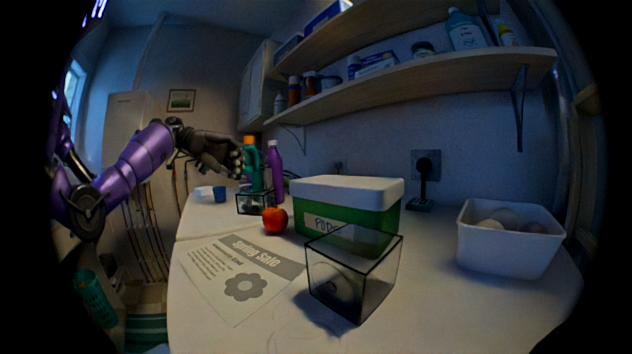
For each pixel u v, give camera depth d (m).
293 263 0.229
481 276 0.126
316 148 1.057
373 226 0.226
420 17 0.417
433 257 0.208
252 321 0.110
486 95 0.362
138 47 0.551
